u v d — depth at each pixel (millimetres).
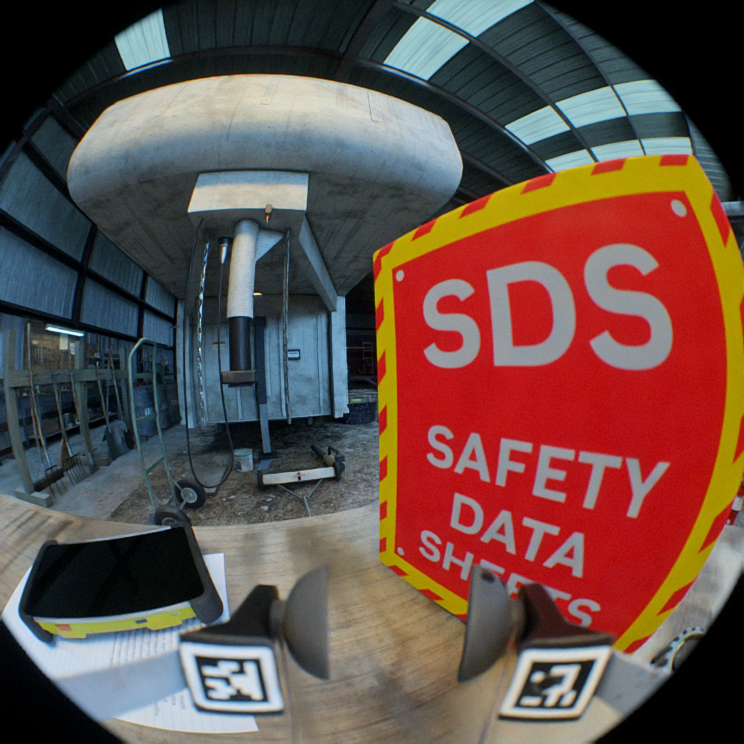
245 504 1552
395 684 76
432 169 849
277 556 223
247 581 177
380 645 114
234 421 2552
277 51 1034
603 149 1609
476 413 130
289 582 185
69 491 980
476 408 130
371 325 17231
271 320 2637
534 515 96
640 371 54
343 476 2111
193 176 650
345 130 652
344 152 733
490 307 116
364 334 11759
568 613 61
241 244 838
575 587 65
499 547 112
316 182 898
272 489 1827
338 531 278
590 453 75
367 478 2055
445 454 150
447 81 1814
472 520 130
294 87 512
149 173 507
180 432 3494
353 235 1468
